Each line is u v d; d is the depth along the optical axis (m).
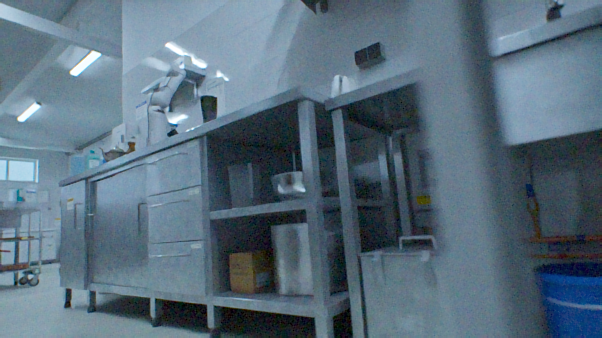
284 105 1.170
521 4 1.351
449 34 0.198
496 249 0.176
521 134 0.830
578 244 1.203
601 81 0.744
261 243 1.644
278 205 1.180
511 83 0.849
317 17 1.978
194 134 1.445
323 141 1.729
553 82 0.797
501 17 1.393
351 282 1.094
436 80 0.206
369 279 1.062
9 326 1.896
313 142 1.124
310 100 1.144
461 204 0.192
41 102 6.851
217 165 1.500
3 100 6.283
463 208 0.191
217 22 2.560
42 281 4.237
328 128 1.500
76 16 4.203
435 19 0.206
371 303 1.053
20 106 7.056
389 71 1.682
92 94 6.460
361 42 1.788
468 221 0.188
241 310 1.811
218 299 1.346
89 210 2.153
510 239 0.183
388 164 1.601
